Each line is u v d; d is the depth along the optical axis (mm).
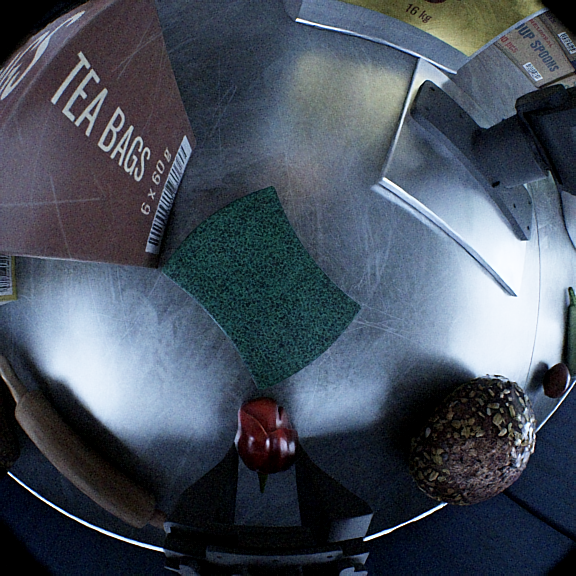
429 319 164
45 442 71
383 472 168
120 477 106
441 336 169
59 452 76
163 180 97
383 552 145
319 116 138
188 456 132
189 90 117
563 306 252
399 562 123
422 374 167
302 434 148
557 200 240
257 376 112
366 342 154
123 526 115
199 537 51
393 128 151
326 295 117
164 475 128
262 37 123
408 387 164
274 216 110
